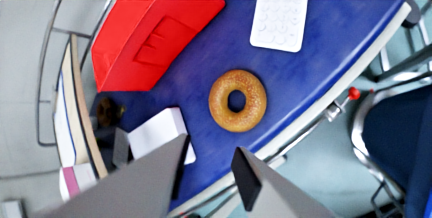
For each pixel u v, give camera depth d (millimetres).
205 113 341
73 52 352
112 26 335
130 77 332
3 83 356
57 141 484
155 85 418
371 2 176
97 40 339
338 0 207
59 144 438
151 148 381
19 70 403
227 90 288
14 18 259
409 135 235
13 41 309
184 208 490
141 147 402
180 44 349
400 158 257
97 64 338
